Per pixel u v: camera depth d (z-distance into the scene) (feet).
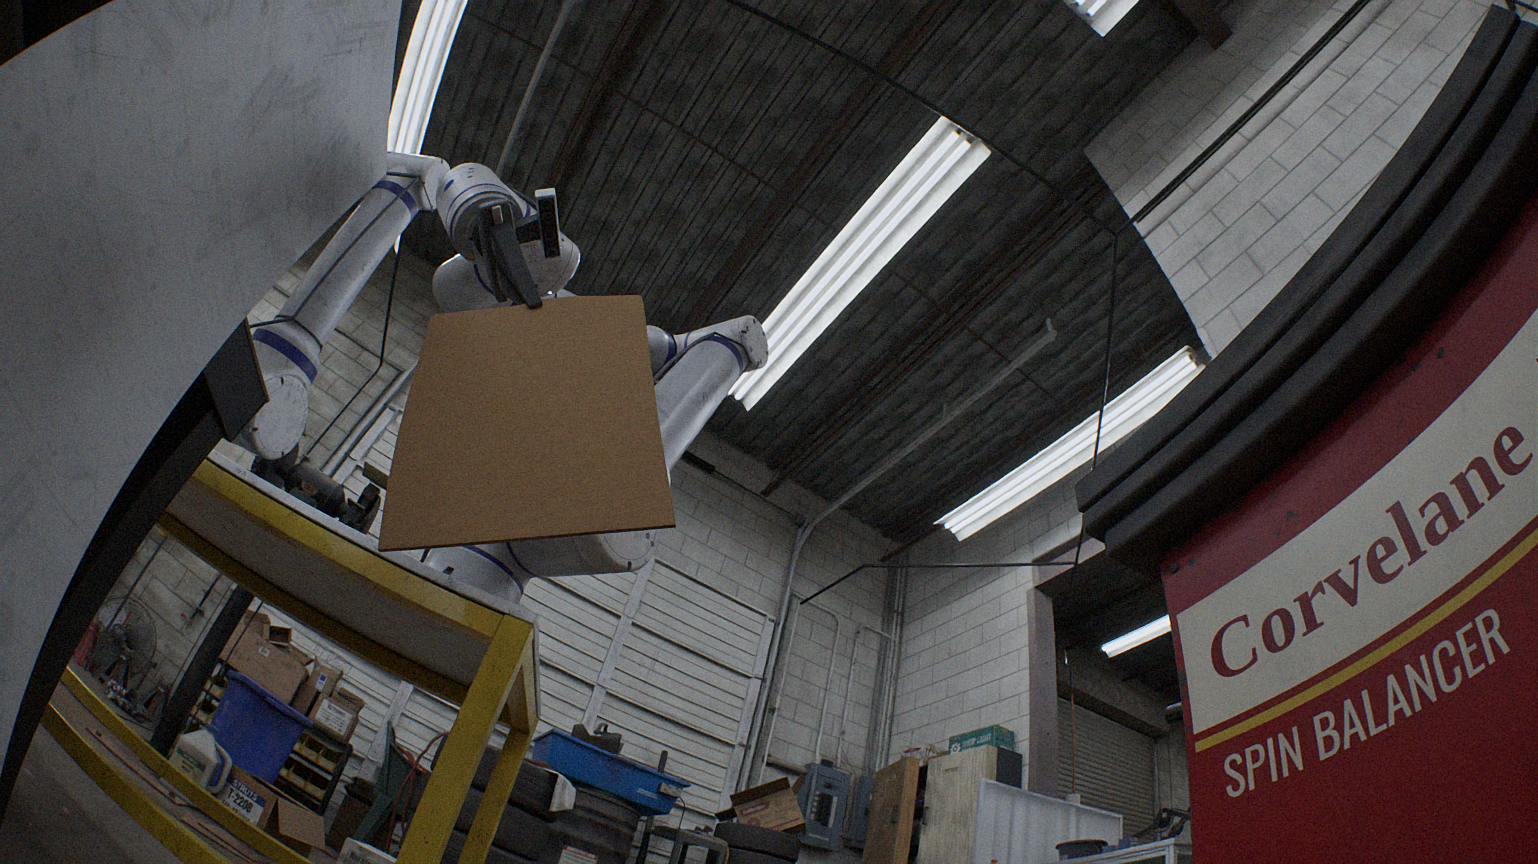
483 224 2.092
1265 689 1.124
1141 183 9.343
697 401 3.649
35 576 0.739
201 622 9.375
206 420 1.591
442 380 1.644
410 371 15.347
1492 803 0.398
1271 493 1.365
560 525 1.385
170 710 3.993
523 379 1.685
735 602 17.517
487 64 13.238
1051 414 17.211
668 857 12.362
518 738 3.013
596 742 11.338
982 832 10.359
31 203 0.557
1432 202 0.845
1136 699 23.277
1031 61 11.029
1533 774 0.332
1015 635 15.661
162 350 1.191
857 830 14.830
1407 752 0.666
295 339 3.030
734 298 17.022
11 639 0.625
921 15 10.827
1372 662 0.859
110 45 0.598
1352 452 1.125
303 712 8.293
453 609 2.109
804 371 18.131
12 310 0.584
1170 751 25.414
